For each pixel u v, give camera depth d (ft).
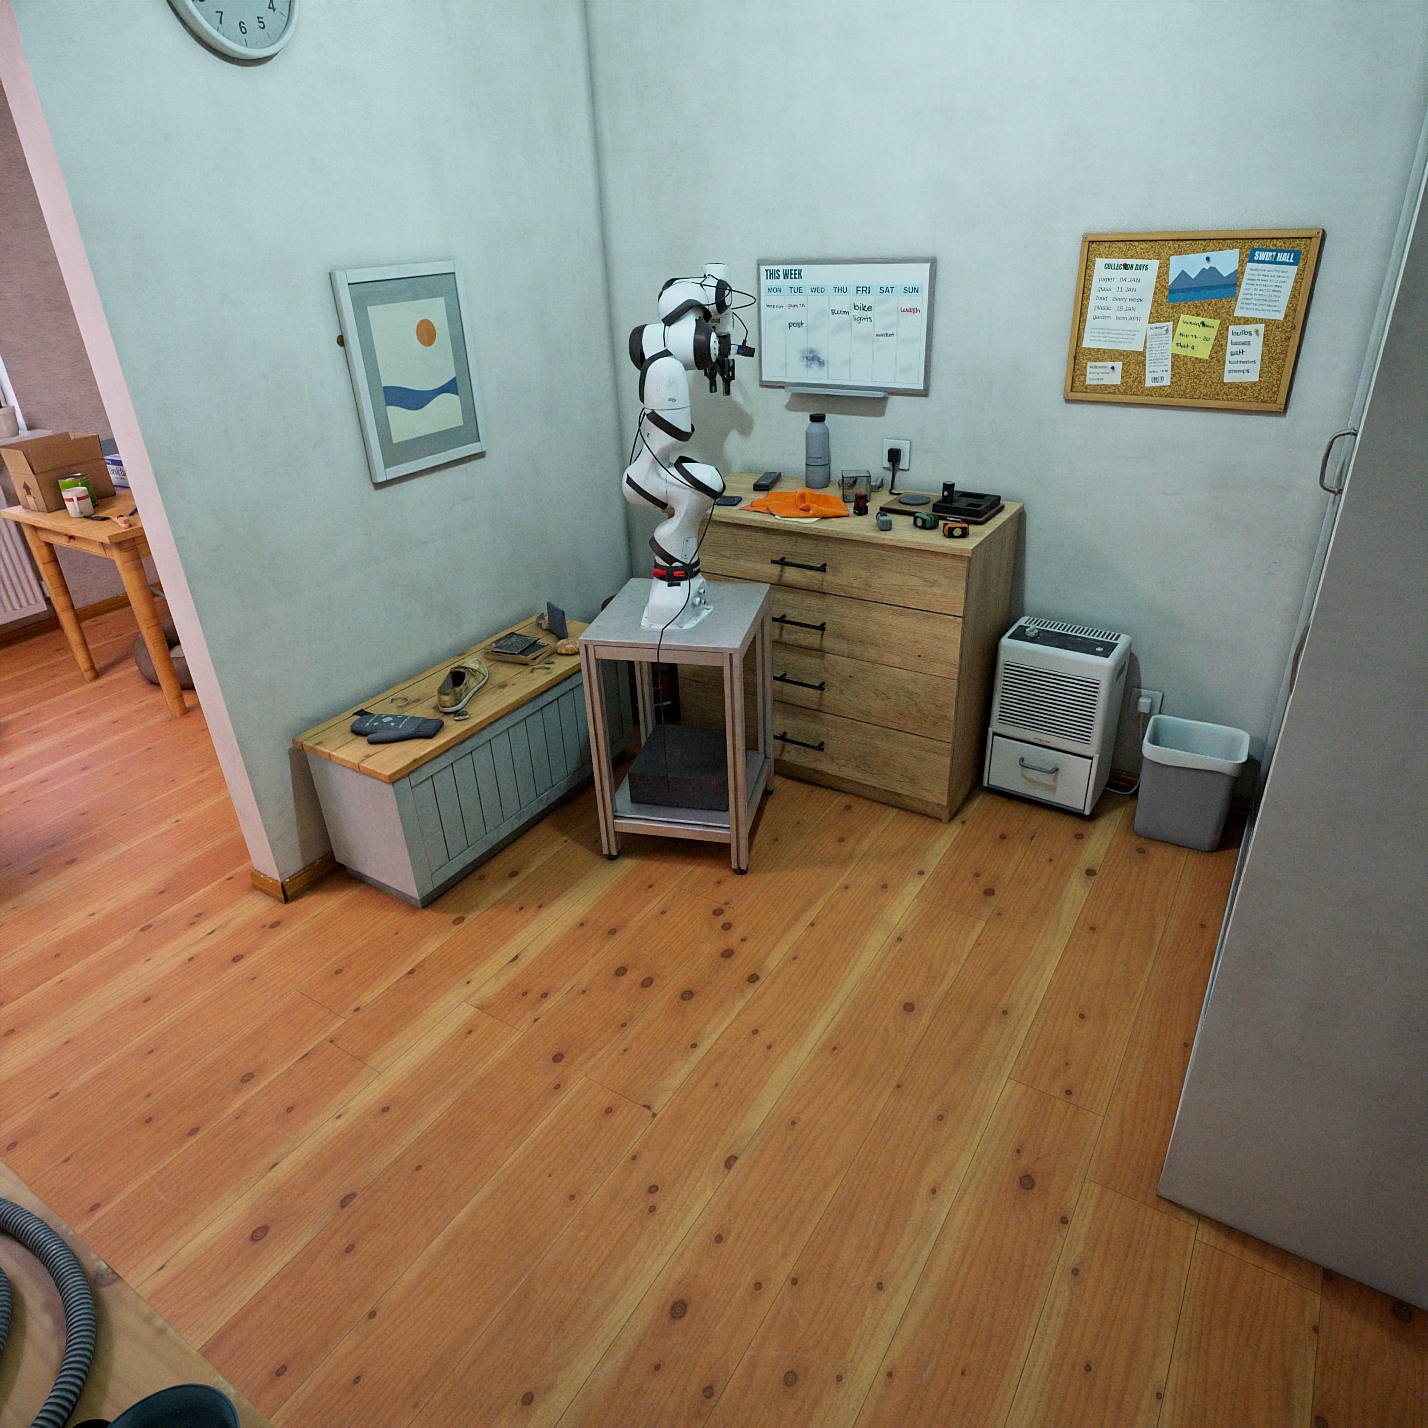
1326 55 6.485
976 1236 5.472
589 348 10.347
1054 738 8.835
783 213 9.003
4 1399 2.664
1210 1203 5.455
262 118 6.859
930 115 7.979
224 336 6.978
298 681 8.158
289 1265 5.493
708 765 8.698
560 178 9.445
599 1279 5.348
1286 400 7.447
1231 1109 5.119
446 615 9.434
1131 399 7.999
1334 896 4.352
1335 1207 5.017
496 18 8.380
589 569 11.175
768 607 8.736
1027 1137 6.037
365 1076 6.710
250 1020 7.236
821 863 8.664
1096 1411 4.642
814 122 8.508
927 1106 6.282
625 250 10.083
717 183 9.232
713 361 7.493
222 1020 7.247
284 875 8.465
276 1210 5.809
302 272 7.381
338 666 8.475
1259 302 7.252
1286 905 4.493
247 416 7.262
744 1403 4.751
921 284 8.551
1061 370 8.252
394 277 7.992
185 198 6.538
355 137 7.504
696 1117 6.288
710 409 10.325
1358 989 4.468
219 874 8.914
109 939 8.145
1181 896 8.030
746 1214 5.660
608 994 7.322
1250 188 7.019
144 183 6.299
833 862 8.669
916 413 9.108
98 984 7.654
